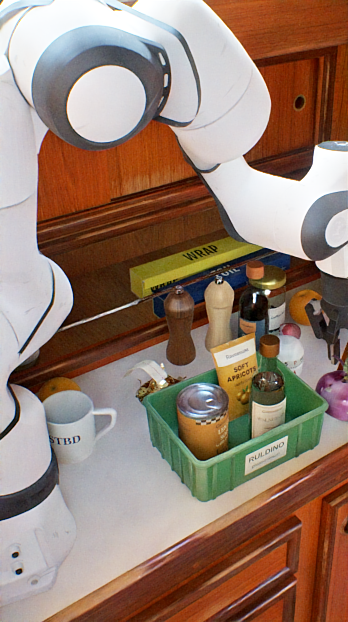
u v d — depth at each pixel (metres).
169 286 1.424
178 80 0.692
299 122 1.400
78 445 1.089
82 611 0.861
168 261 1.505
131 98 0.612
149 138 1.202
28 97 0.636
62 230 1.125
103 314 1.278
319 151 0.974
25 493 0.879
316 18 1.130
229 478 1.054
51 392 1.154
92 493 1.061
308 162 1.402
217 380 1.191
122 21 0.647
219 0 0.974
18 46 0.628
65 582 0.935
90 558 0.967
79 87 0.589
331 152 0.961
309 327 1.437
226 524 0.976
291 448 1.113
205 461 1.005
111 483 1.078
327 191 0.936
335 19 1.161
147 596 0.928
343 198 0.940
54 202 1.129
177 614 1.001
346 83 1.369
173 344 1.303
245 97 0.740
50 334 0.855
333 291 1.062
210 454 1.078
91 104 0.597
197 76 0.687
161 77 0.644
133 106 0.618
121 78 0.600
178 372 1.304
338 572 1.262
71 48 0.585
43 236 1.108
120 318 1.418
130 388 1.262
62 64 0.583
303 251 0.932
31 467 0.876
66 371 1.245
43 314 0.814
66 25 0.606
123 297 1.481
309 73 1.363
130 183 1.216
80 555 0.970
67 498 1.051
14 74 0.647
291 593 1.171
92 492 1.062
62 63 0.583
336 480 1.108
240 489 1.077
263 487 1.082
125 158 1.189
